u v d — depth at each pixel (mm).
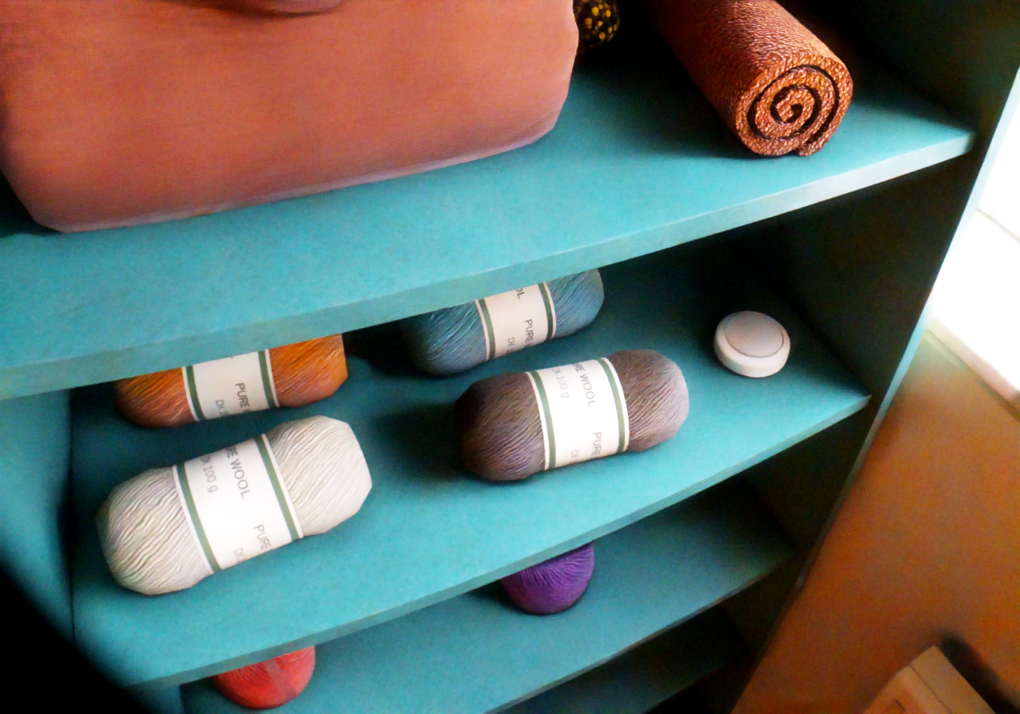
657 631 634
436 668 555
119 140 271
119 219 283
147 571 324
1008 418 569
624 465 527
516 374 512
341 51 315
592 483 508
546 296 596
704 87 462
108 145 269
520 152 410
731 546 734
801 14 679
